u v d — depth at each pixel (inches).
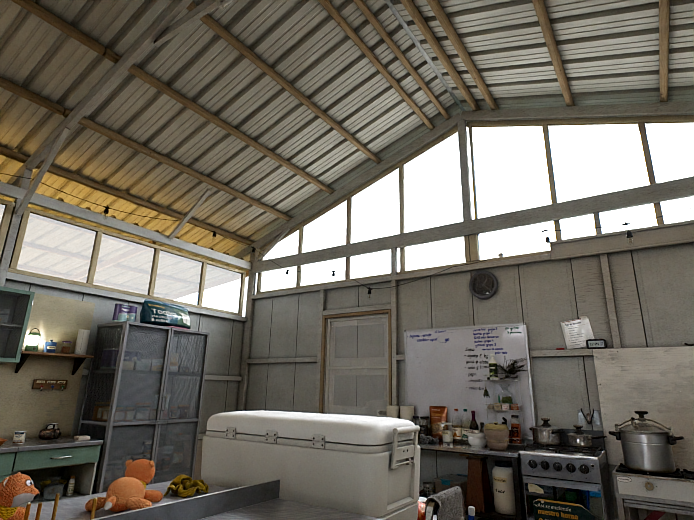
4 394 139.17
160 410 159.46
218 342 213.77
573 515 113.89
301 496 68.19
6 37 122.32
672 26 119.32
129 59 128.00
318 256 211.69
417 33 150.13
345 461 65.13
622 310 137.93
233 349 220.79
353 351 190.88
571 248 148.22
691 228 130.97
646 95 148.42
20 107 140.40
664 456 109.35
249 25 134.83
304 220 238.70
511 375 142.80
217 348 212.76
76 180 169.63
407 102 175.50
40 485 143.27
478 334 159.07
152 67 139.24
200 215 212.66
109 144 162.37
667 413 123.94
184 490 68.48
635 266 139.22
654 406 125.94
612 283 141.30
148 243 188.72
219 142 174.87
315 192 220.58
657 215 139.39
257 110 165.71
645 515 121.48
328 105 172.35
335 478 65.50
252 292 231.50
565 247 149.36
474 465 132.46
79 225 166.22
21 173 155.34
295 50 146.32
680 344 128.08
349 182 212.65
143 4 123.35
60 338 154.66
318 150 192.16
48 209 168.96
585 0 117.78
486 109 185.88
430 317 173.83
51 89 137.61
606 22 123.07
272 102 162.85
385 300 187.25
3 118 142.80
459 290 169.90
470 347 159.52
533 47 141.39
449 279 173.33
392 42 149.38
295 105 168.37
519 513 121.23
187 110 156.87
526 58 147.30
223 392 211.94
